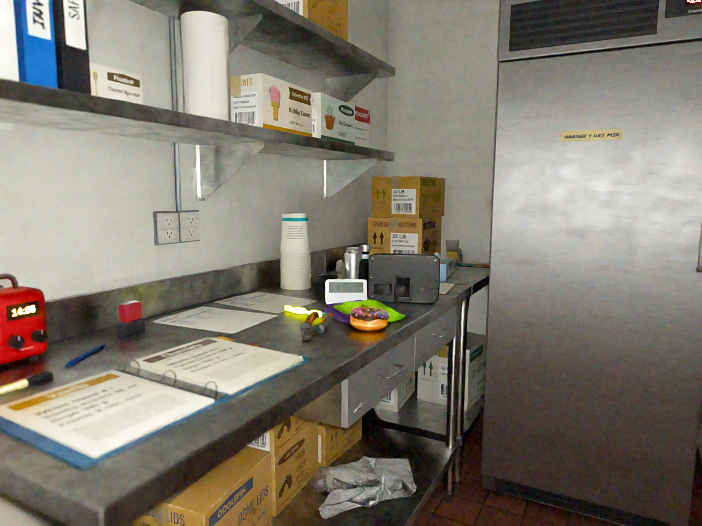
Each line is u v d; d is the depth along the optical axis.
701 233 1.592
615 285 1.762
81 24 0.961
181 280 1.553
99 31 1.297
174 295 1.532
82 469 0.655
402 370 1.479
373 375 1.298
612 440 1.823
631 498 1.815
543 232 1.853
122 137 1.377
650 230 1.694
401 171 2.879
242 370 0.985
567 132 1.777
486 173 2.659
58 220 1.236
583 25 1.718
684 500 1.737
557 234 1.831
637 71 1.660
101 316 1.318
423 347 1.631
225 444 0.754
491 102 2.606
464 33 2.630
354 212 2.609
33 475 0.641
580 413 1.864
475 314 2.772
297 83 2.085
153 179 1.478
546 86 1.793
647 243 1.702
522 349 1.936
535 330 1.905
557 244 1.835
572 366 1.858
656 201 1.677
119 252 1.393
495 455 2.033
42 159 1.192
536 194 1.849
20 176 1.151
